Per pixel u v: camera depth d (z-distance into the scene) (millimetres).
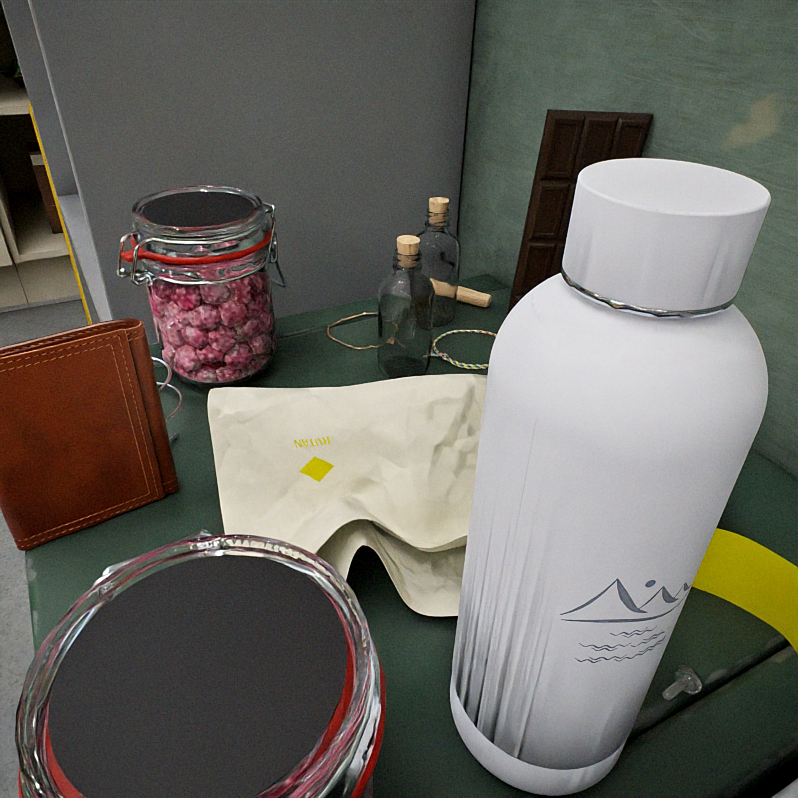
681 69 412
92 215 506
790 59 355
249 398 342
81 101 466
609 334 152
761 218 141
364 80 552
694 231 136
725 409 150
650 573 175
